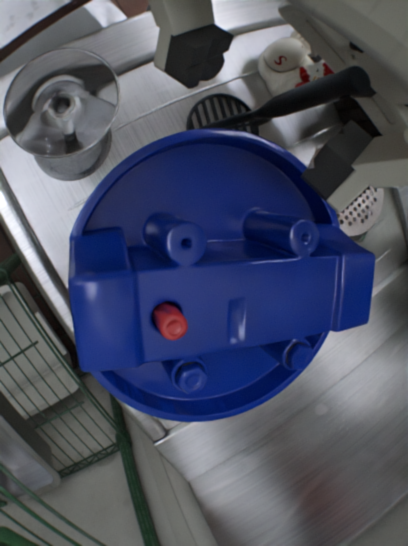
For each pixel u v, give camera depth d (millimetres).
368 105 318
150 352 119
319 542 327
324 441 480
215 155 151
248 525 401
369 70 219
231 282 123
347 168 76
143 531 450
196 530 449
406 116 276
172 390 170
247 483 474
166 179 147
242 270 123
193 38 81
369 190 427
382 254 563
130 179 142
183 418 159
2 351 983
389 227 557
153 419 477
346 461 426
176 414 158
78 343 108
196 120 414
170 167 146
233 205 159
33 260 377
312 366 545
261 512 414
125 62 356
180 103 403
